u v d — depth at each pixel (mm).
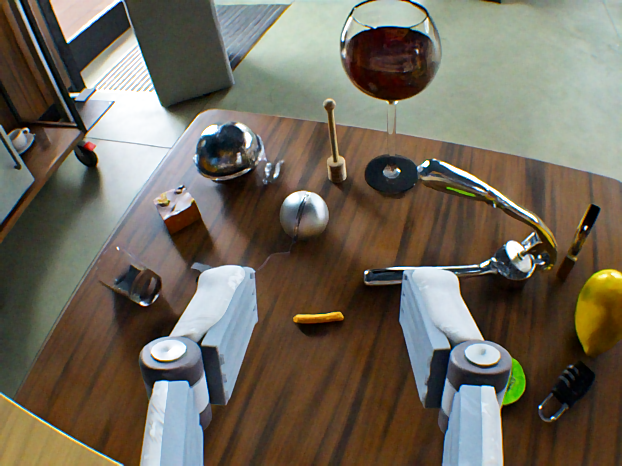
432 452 348
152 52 1782
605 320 342
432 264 462
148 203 564
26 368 1264
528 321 408
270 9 2549
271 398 396
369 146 580
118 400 406
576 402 339
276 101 1931
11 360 1286
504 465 330
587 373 351
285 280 472
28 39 1688
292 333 434
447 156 554
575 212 479
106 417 395
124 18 2616
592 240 452
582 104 1739
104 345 445
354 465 350
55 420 394
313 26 2336
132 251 519
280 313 449
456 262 460
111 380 419
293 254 490
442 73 1943
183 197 526
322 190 542
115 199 1684
